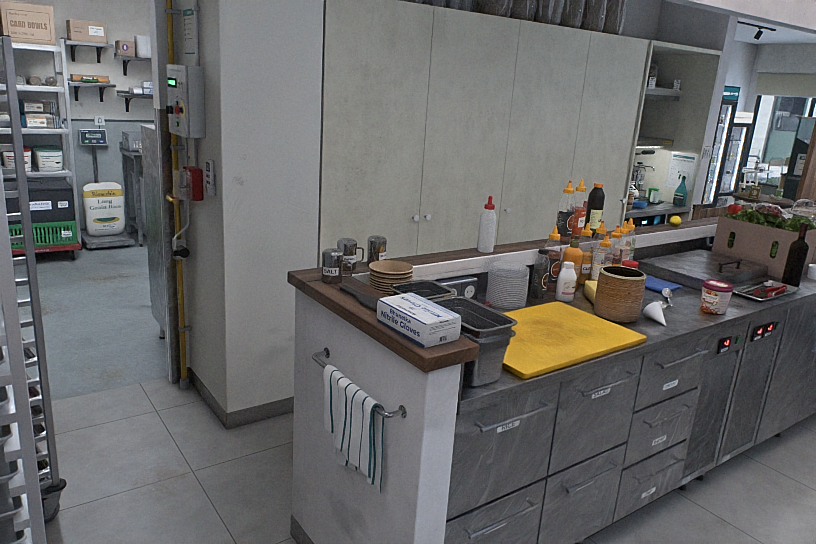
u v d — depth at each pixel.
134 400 3.296
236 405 3.080
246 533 2.394
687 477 2.639
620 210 4.472
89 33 5.676
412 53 3.120
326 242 3.127
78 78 5.781
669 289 2.660
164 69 3.020
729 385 2.646
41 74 5.763
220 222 2.816
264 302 3.017
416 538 1.685
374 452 1.738
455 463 1.729
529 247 2.652
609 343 2.042
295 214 2.986
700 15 4.783
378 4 2.941
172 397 3.351
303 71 2.816
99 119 6.098
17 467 1.275
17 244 5.393
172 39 2.942
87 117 6.074
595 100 4.002
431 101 3.266
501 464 1.852
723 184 9.703
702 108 4.829
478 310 1.841
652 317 2.330
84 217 5.985
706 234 3.394
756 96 10.178
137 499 2.543
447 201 3.513
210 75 2.703
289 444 2.993
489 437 1.785
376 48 2.997
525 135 3.726
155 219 3.711
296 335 2.158
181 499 2.560
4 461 1.329
